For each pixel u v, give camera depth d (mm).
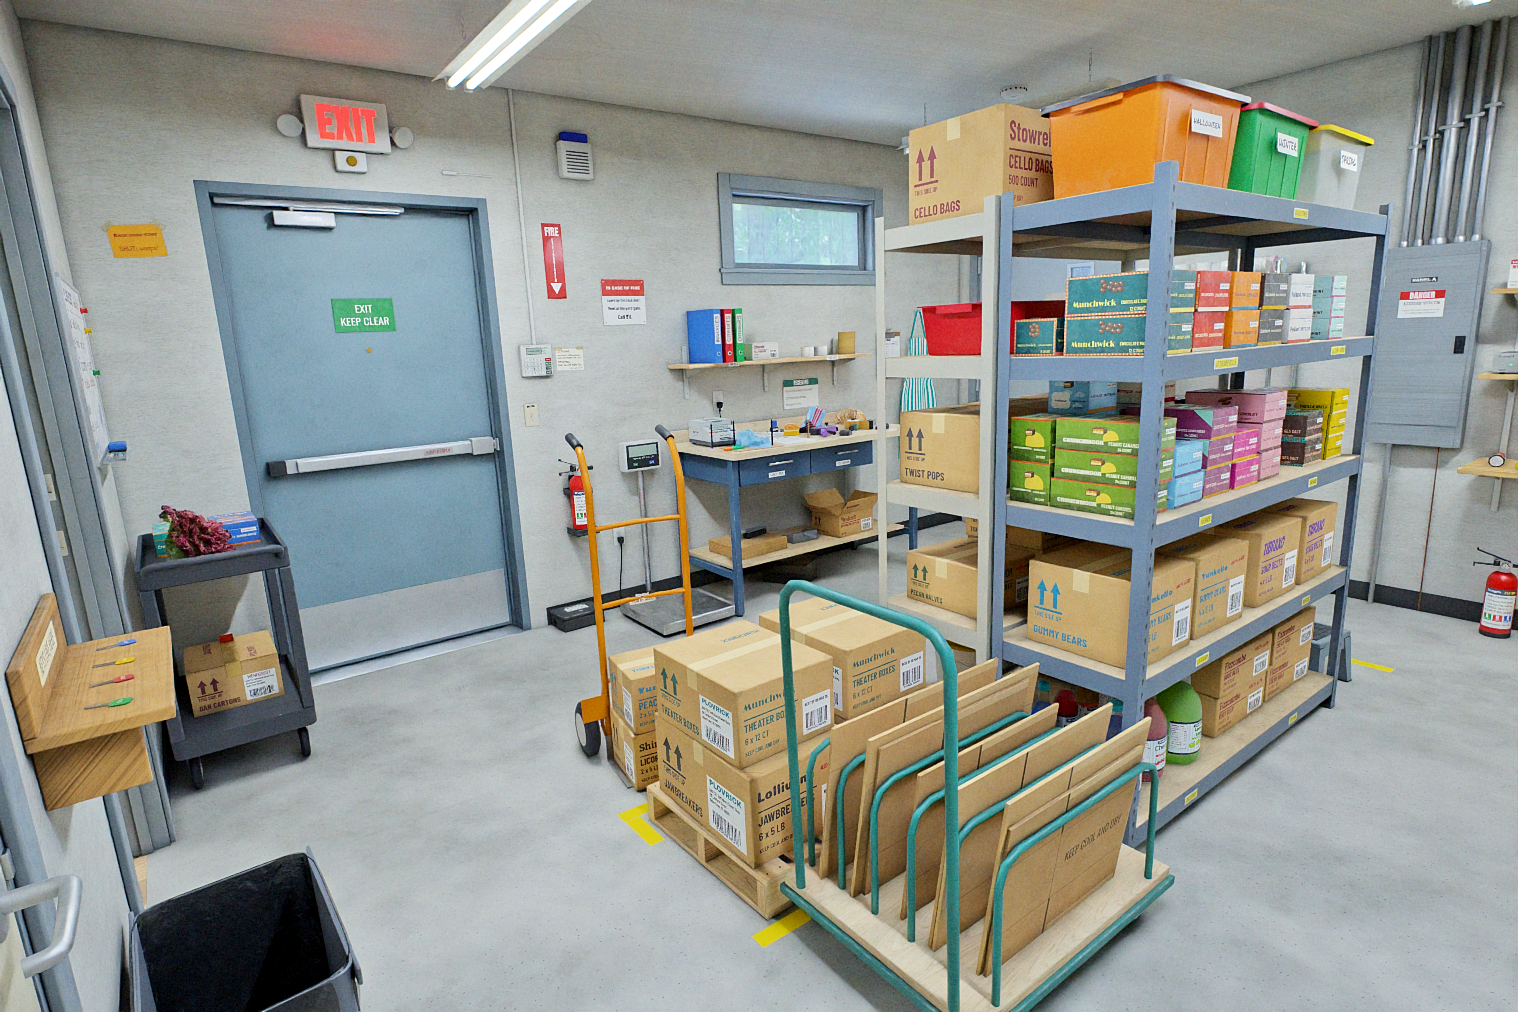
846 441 4557
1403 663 3408
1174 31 3419
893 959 1735
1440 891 2063
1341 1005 1737
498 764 2901
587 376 4259
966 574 2580
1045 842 1665
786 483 5194
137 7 2755
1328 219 2384
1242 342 2205
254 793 2773
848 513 4894
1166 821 2301
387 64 3418
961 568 2593
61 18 2812
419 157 3618
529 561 4212
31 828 845
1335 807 2436
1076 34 3409
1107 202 1938
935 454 2575
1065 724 2492
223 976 1463
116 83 2964
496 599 4271
